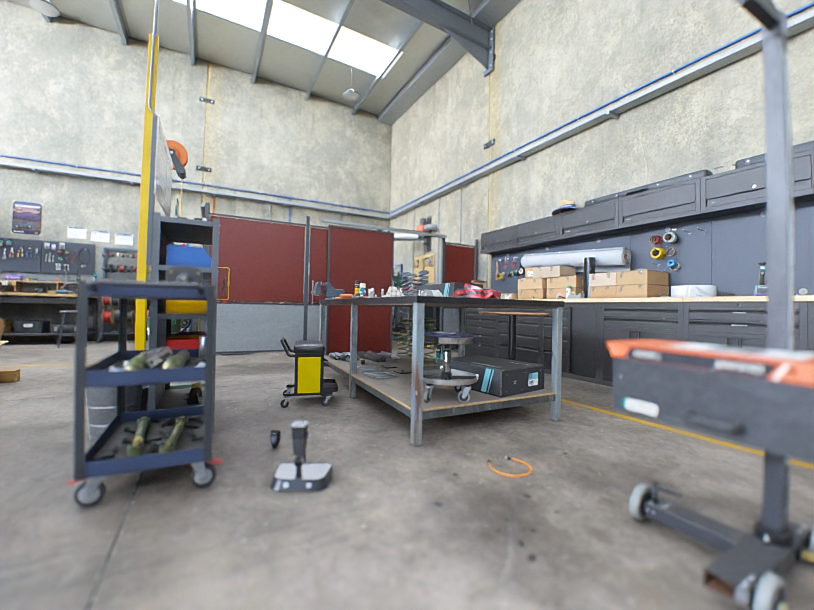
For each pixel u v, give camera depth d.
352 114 9.453
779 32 1.054
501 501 1.450
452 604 0.928
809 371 0.781
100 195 6.933
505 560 1.101
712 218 3.434
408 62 7.634
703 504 1.426
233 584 0.975
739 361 0.899
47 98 6.525
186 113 7.637
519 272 5.543
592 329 3.934
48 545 1.089
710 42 3.471
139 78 7.224
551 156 5.197
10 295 5.813
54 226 6.596
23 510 1.266
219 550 1.112
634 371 1.147
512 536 1.222
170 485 1.505
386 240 5.639
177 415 2.002
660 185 3.672
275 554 1.105
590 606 0.922
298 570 1.039
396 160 9.697
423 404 2.142
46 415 2.349
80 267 6.770
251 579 0.997
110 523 1.222
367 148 9.658
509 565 1.078
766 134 1.085
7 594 0.889
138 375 1.354
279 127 8.568
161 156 2.161
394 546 1.160
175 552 1.093
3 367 3.941
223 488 1.499
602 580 1.015
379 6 6.222
